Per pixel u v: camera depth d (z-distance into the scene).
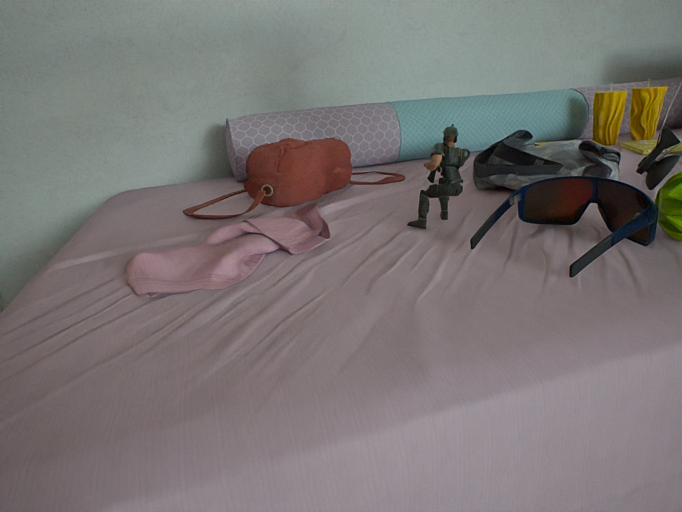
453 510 0.284
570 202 0.520
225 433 0.247
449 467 0.271
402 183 0.856
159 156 1.080
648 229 0.440
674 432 0.331
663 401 0.315
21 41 0.936
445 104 1.092
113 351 0.336
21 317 0.405
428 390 0.272
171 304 0.407
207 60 1.049
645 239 0.448
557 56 1.317
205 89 1.066
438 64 1.217
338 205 0.718
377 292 0.394
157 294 0.431
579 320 0.330
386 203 0.721
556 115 1.160
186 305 0.404
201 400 0.272
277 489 0.238
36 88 0.968
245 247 0.478
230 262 0.456
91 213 1.074
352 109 1.029
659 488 0.348
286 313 0.374
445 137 0.555
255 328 0.352
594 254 0.399
